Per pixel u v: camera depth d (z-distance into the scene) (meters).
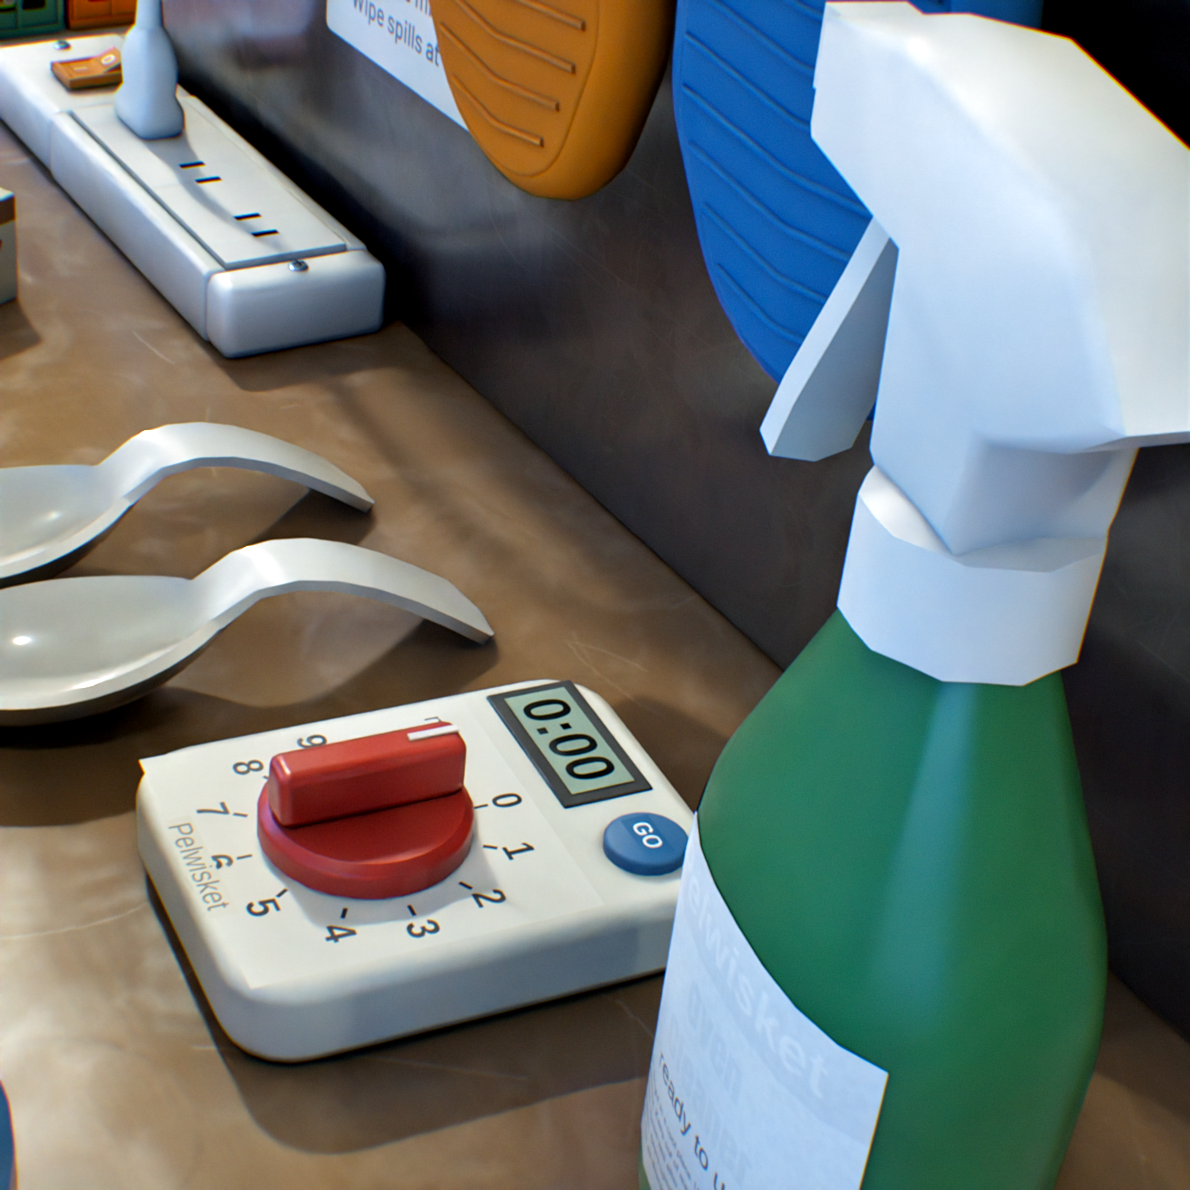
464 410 0.629
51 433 0.598
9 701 0.467
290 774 0.418
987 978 0.303
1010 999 0.305
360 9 0.643
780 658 0.533
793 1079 0.321
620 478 0.578
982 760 0.299
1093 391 0.250
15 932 0.436
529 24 0.487
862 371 0.330
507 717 0.473
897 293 0.290
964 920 0.302
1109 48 0.396
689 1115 0.357
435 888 0.426
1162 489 0.410
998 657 0.294
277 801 0.421
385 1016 0.411
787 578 0.523
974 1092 0.308
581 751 0.465
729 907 0.334
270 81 0.710
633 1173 0.399
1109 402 0.249
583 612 0.549
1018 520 0.287
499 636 0.537
